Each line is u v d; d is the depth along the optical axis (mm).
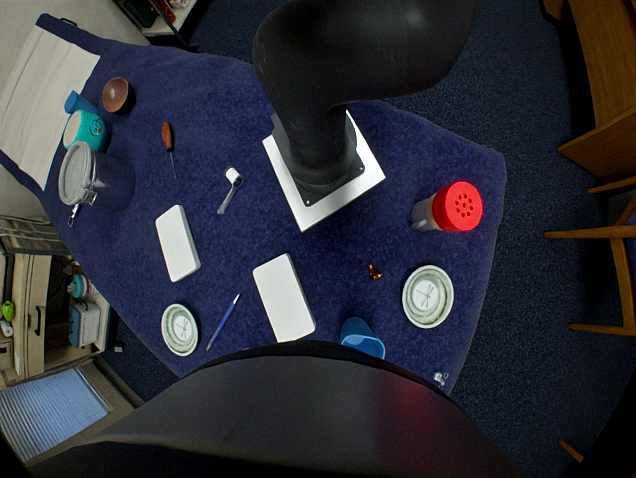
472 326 313
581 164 802
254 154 446
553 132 904
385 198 384
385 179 390
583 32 677
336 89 148
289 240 398
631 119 404
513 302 780
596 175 767
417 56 128
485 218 342
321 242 388
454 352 302
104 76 615
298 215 385
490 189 354
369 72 137
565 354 629
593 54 616
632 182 477
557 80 957
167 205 456
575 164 836
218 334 369
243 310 380
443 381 272
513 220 865
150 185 476
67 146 439
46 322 804
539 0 1093
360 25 124
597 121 602
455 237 349
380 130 411
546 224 819
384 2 122
